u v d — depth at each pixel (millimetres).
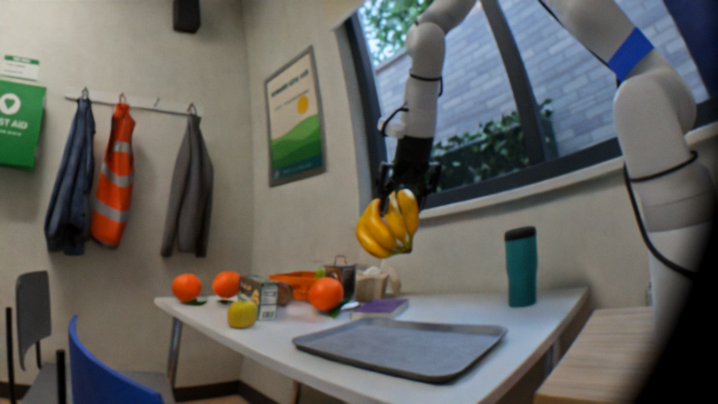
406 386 231
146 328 1473
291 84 1718
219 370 1391
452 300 500
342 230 1128
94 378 305
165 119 1984
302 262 1299
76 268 1571
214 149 1949
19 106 1742
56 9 2182
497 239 490
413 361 286
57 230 1523
